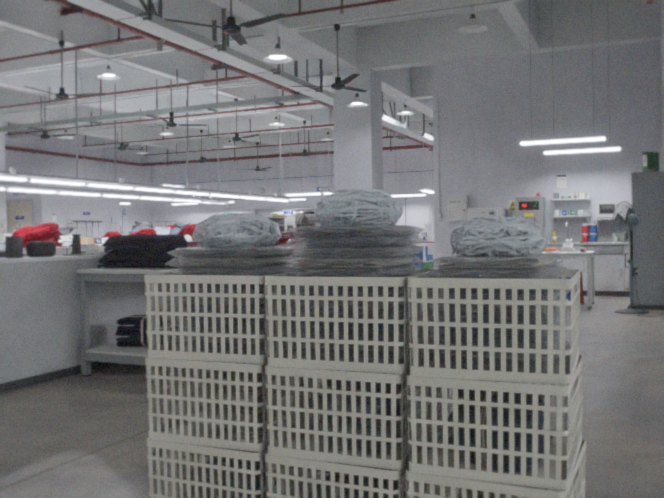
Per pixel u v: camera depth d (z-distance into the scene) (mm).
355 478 2495
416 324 2142
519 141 10014
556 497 1984
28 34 10447
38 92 14670
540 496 2003
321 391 2281
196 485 2488
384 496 2414
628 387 4631
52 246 5279
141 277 5037
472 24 9307
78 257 5356
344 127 13185
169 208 26912
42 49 12427
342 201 2380
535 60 12012
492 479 2067
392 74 14791
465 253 2253
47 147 22432
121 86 15242
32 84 14449
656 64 11250
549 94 11932
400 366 2191
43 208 19069
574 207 11809
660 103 11241
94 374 5347
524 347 2027
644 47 11316
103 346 5428
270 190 25138
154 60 12929
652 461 3129
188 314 2481
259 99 13534
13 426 3872
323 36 11611
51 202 19332
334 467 2267
